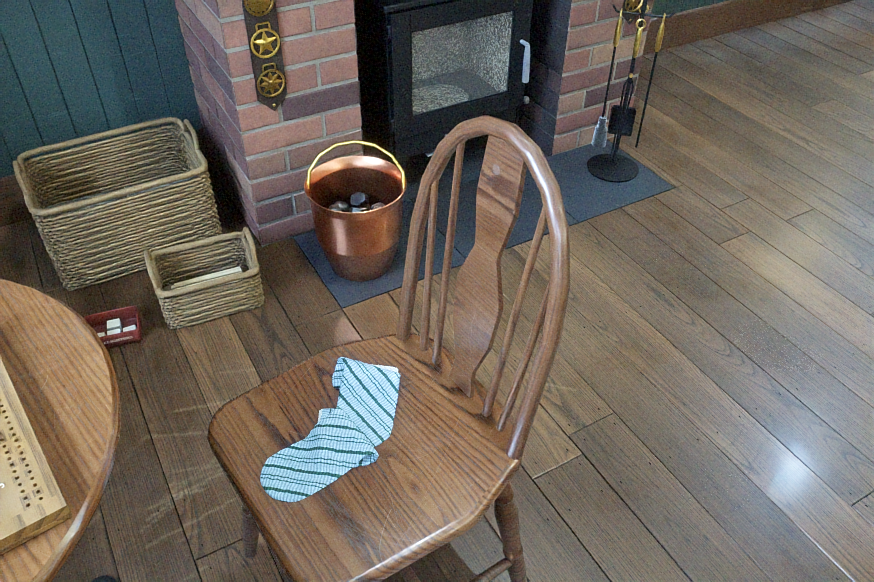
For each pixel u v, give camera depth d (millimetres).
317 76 1941
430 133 2311
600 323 1955
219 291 1894
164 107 2294
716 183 2458
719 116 2799
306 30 1846
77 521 692
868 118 2805
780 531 1507
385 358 1249
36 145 2167
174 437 1665
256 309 1980
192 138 2117
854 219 2316
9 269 2091
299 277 2079
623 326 1948
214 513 1524
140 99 2242
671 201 2377
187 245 1977
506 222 986
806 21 3505
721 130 2720
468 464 1093
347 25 1898
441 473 1080
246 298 1947
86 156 2151
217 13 1718
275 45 1823
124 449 1639
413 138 2289
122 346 1873
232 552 1460
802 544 1485
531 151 902
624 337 1917
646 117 2785
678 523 1519
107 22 2067
